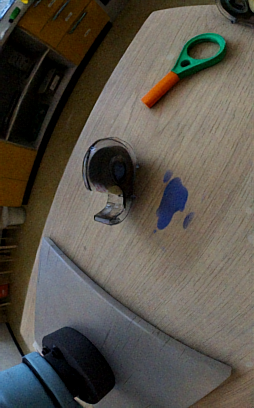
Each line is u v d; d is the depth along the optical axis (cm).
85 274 23.5
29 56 139.5
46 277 27.9
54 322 25.4
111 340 17.4
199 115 17.4
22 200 167.6
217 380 9.0
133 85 23.9
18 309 182.9
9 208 155.9
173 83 19.0
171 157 18.8
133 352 15.3
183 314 14.8
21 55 124.6
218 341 11.9
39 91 149.5
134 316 17.3
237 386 8.3
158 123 20.4
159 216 18.5
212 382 9.2
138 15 117.7
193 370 10.9
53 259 26.8
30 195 171.7
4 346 172.5
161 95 19.9
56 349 17.1
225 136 15.5
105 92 27.5
